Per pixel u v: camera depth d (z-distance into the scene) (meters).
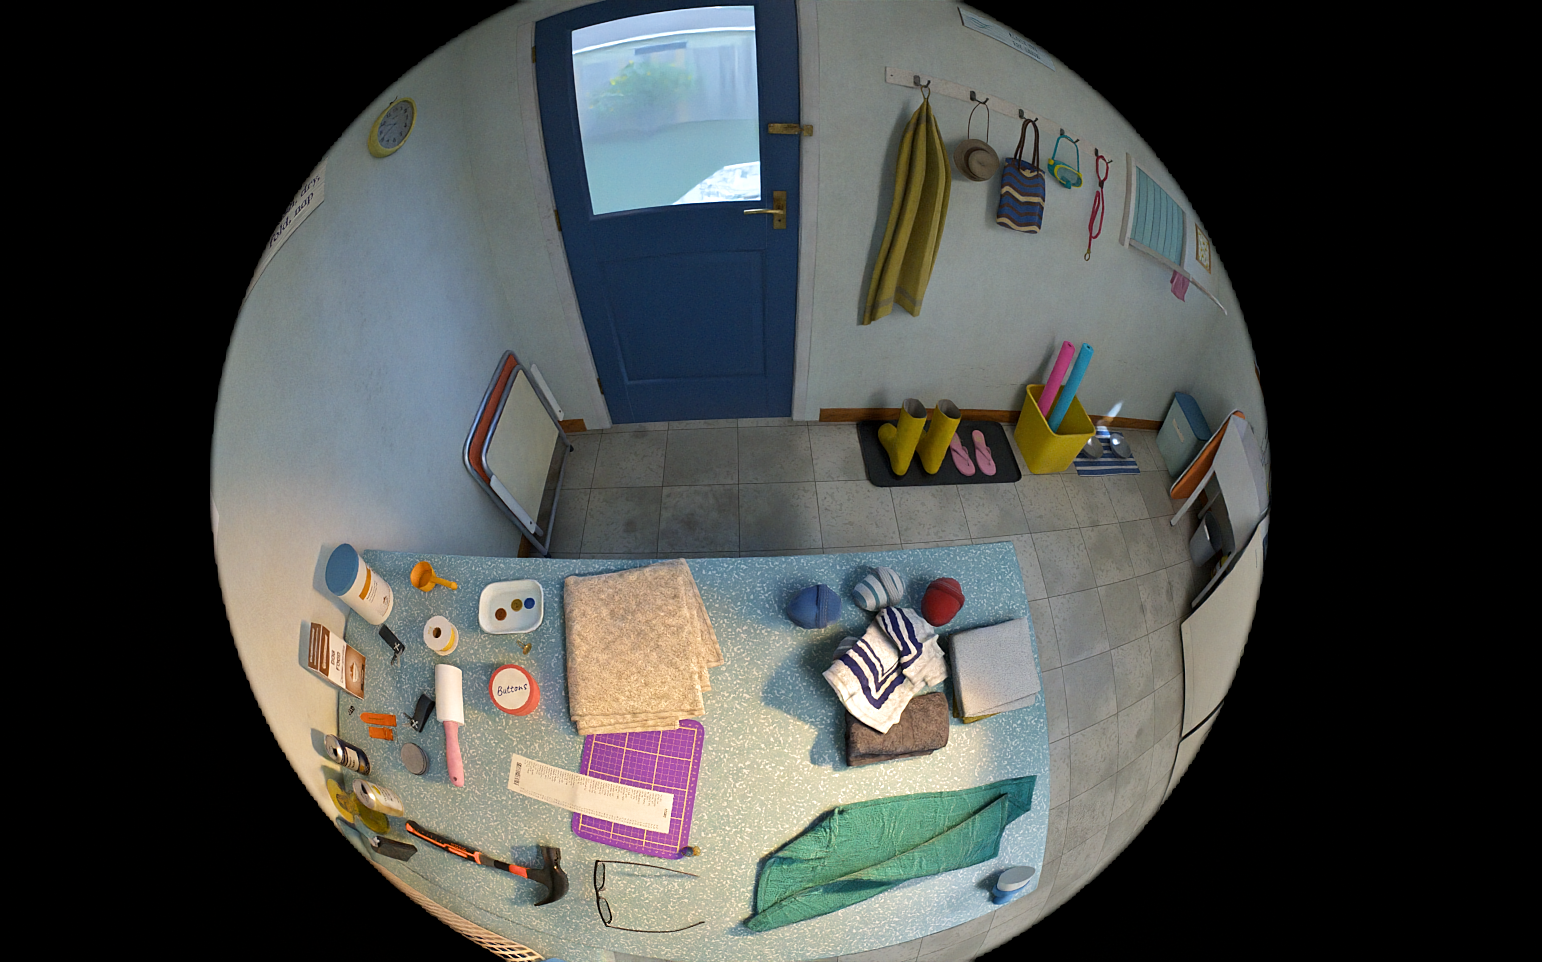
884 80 1.006
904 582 0.808
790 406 2.204
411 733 0.632
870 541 1.882
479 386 1.512
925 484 1.999
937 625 0.730
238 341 0.307
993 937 0.703
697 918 0.474
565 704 0.698
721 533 1.927
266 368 0.475
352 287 0.754
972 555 0.830
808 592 0.750
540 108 1.057
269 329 0.451
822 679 0.719
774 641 0.760
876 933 0.427
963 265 1.573
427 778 0.582
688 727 0.677
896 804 0.579
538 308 1.717
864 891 0.479
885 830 0.557
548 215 1.402
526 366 1.908
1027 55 0.657
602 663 0.710
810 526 1.932
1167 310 1.495
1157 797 0.841
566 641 0.739
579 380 2.029
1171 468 1.976
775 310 1.799
